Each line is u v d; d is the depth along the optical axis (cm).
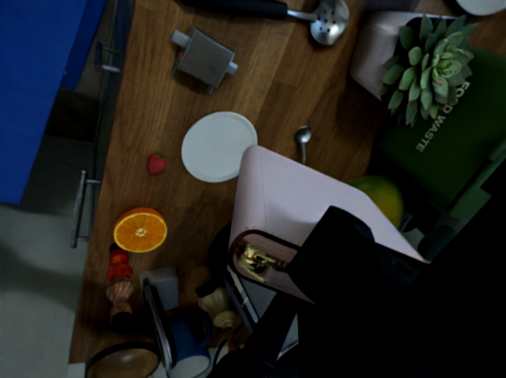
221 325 60.7
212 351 75.0
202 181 48.7
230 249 12.6
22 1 41.2
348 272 7.0
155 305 50.6
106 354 51.9
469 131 42.0
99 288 53.9
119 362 61.0
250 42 39.6
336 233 7.3
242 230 12.5
